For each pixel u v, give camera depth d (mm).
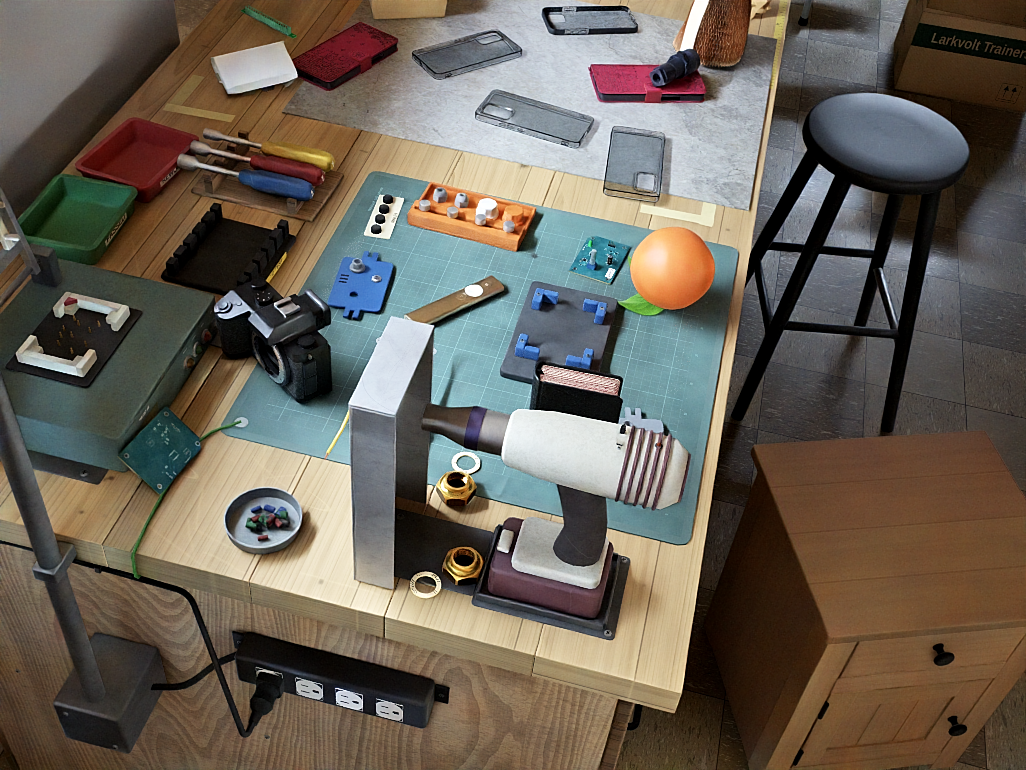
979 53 3502
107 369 1200
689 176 1625
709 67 1842
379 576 1091
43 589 1304
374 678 1230
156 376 1198
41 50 1513
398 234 1481
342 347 1327
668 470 950
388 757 1388
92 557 1133
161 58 1860
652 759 1975
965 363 2756
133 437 1165
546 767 1312
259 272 1392
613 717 1240
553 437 963
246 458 1202
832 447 1835
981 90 3579
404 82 1736
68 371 1183
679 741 2003
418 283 1417
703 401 1314
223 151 1517
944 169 2172
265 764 1482
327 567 1115
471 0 1932
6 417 955
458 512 1176
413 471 1145
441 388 1294
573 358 1312
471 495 1179
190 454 1190
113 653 1321
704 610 2198
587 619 1096
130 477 1172
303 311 1219
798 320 2816
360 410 933
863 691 1758
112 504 1147
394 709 1228
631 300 1425
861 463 1816
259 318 1212
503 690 1220
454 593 1106
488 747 1313
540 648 1072
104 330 1235
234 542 1114
